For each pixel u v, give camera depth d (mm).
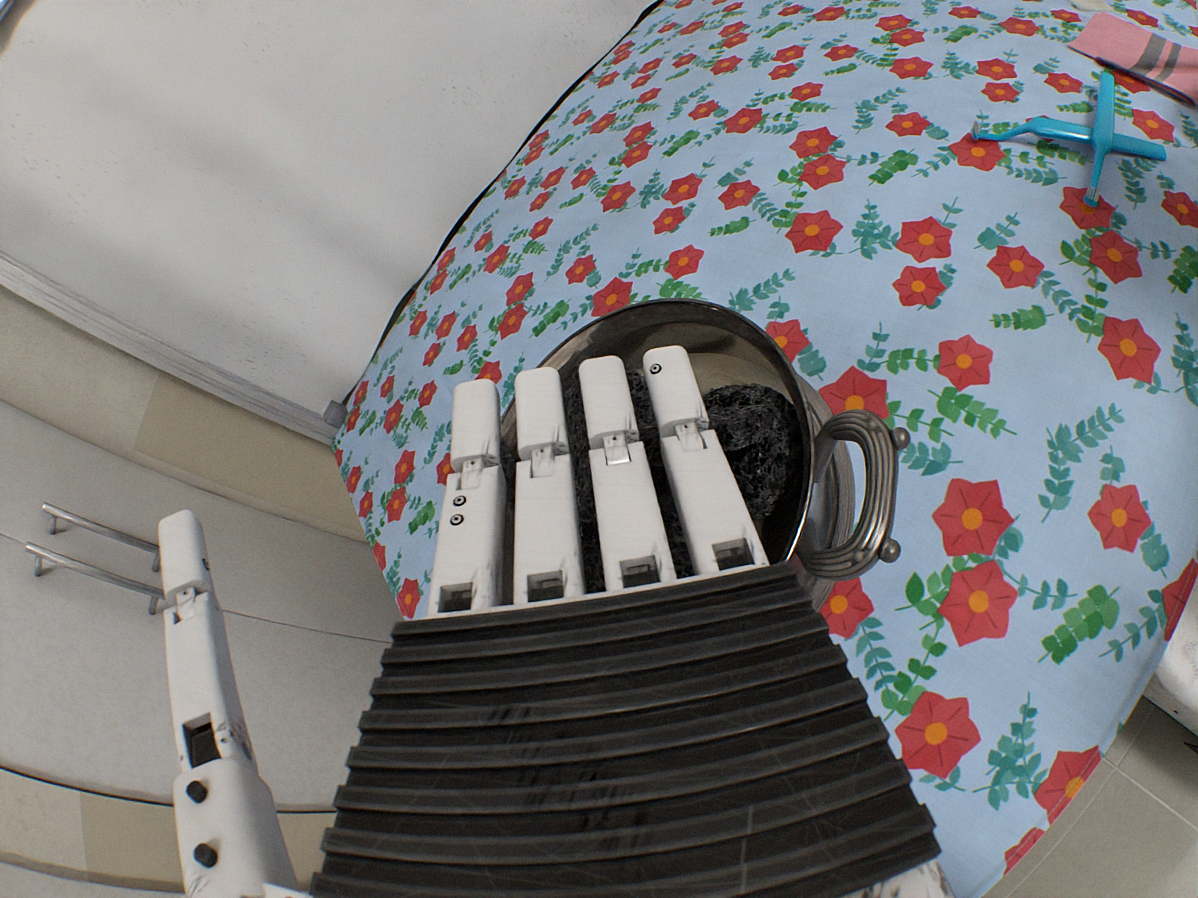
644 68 572
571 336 321
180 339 522
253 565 643
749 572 83
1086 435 176
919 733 183
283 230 559
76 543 379
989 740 160
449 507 124
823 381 282
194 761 62
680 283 380
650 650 71
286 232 564
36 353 416
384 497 534
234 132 439
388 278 687
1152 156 155
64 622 292
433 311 628
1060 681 149
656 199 438
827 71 368
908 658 202
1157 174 155
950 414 228
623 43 658
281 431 767
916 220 273
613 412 140
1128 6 152
